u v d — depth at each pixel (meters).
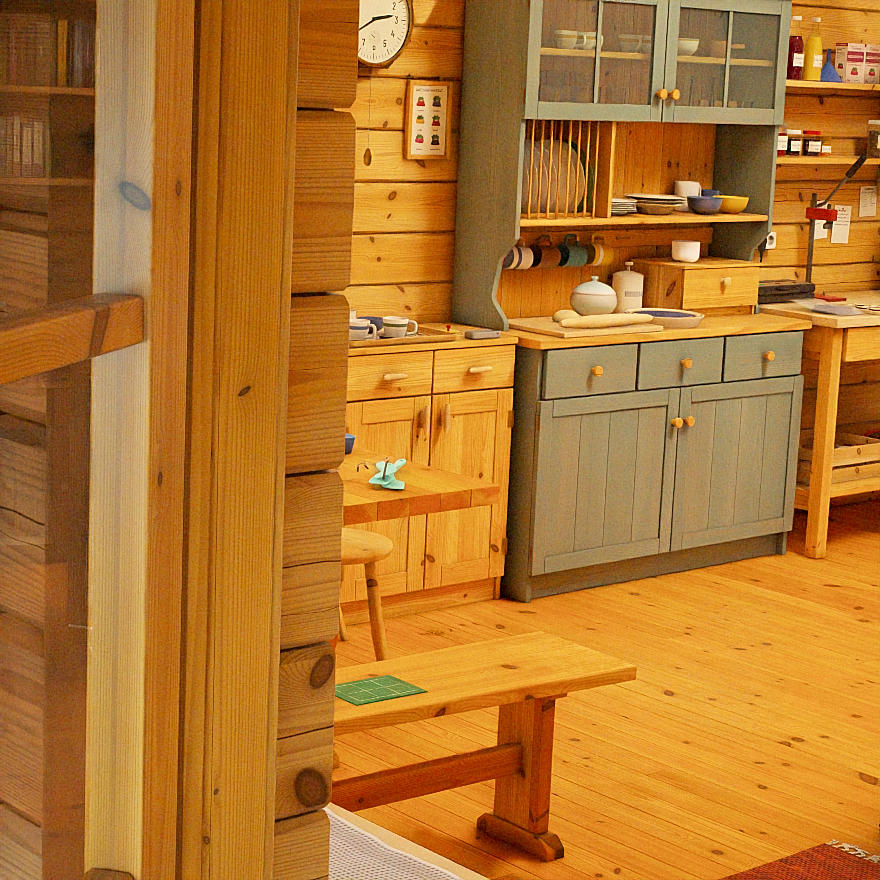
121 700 1.397
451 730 5.300
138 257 1.341
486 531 6.527
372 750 5.119
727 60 7.015
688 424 6.894
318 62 1.791
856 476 7.641
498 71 6.512
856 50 7.773
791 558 7.389
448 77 6.631
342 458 1.883
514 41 6.445
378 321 6.345
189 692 1.499
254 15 1.453
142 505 1.369
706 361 6.950
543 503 6.544
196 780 1.517
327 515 1.882
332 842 2.970
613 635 6.268
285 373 1.534
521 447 6.549
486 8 6.530
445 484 4.785
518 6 6.418
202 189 1.434
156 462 1.376
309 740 1.913
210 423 1.472
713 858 4.510
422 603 6.431
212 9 1.415
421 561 6.357
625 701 5.612
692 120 6.946
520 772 4.496
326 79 1.800
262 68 1.465
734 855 4.534
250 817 1.572
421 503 4.652
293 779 1.907
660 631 6.338
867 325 7.314
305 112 1.799
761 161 7.320
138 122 1.326
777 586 6.969
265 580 1.544
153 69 1.318
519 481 6.569
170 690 1.439
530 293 6.987
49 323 1.205
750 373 7.112
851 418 8.328
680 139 7.350
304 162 1.799
